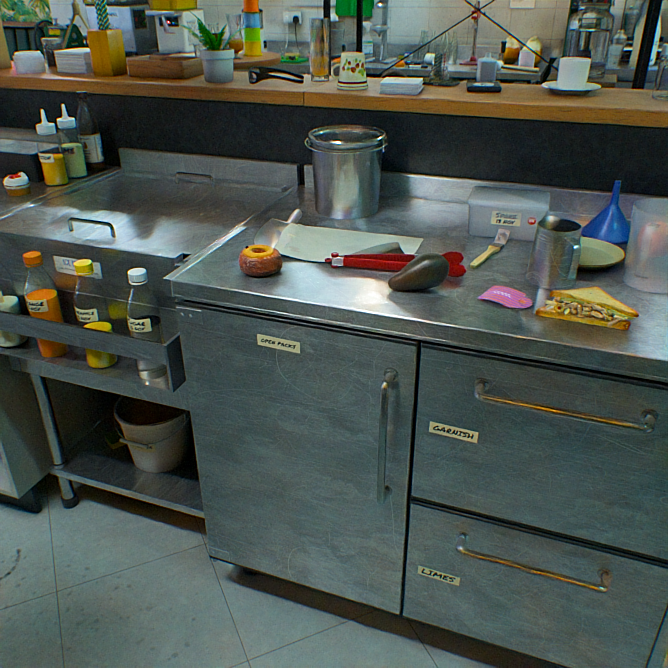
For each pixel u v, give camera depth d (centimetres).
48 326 149.1
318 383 127.8
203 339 133.3
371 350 119.8
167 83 190.2
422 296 121.6
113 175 199.9
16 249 155.0
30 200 175.7
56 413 198.8
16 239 153.5
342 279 128.6
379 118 170.9
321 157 154.4
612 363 104.4
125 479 188.9
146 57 209.2
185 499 181.5
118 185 191.0
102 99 198.4
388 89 169.8
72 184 189.1
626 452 110.7
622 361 103.7
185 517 196.9
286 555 155.0
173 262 139.8
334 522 144.0
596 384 107.1
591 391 107.9
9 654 157.6
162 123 194.7
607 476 114.2
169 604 169.7
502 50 453.0
